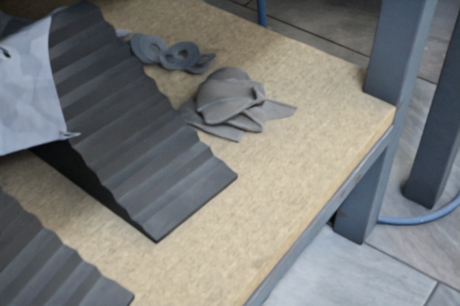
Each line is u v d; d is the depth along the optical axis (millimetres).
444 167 854
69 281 519
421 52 695
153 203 588
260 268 559
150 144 610
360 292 810
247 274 554
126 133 604
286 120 687
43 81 574
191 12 816
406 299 806
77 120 589
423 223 885
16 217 524
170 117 627
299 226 599
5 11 799
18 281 499
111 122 604
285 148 659
